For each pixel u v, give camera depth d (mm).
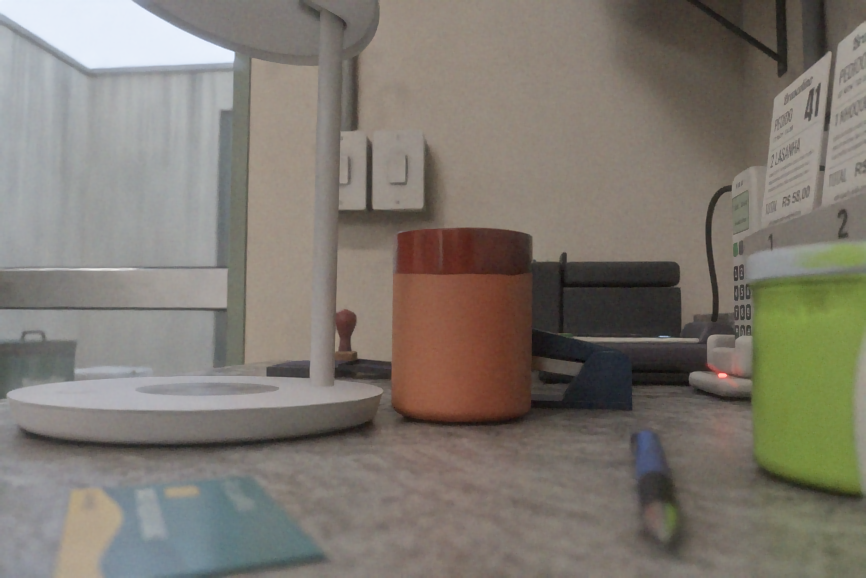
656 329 767
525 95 1017
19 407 296
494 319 352
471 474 234
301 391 359
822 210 339
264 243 1049
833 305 207
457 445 291
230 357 1041
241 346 1040
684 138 988
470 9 1034
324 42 402
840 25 700
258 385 388
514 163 1013
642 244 986
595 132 1003
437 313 352
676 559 149
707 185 981
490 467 246
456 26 1035
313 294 395
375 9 385
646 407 433
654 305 769
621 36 1007
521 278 364
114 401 297
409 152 986
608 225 993
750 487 217
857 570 142
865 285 200
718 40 991
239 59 1067
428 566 144
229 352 1041
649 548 157
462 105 1027
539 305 783
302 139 1052
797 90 407
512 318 358
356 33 415
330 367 392
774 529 172
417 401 356
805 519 181
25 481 218
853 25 673
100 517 174
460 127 1026
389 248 1027
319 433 311
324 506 191
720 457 267
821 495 207
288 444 291
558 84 1013
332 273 395
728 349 505
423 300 356
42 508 186
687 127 989
